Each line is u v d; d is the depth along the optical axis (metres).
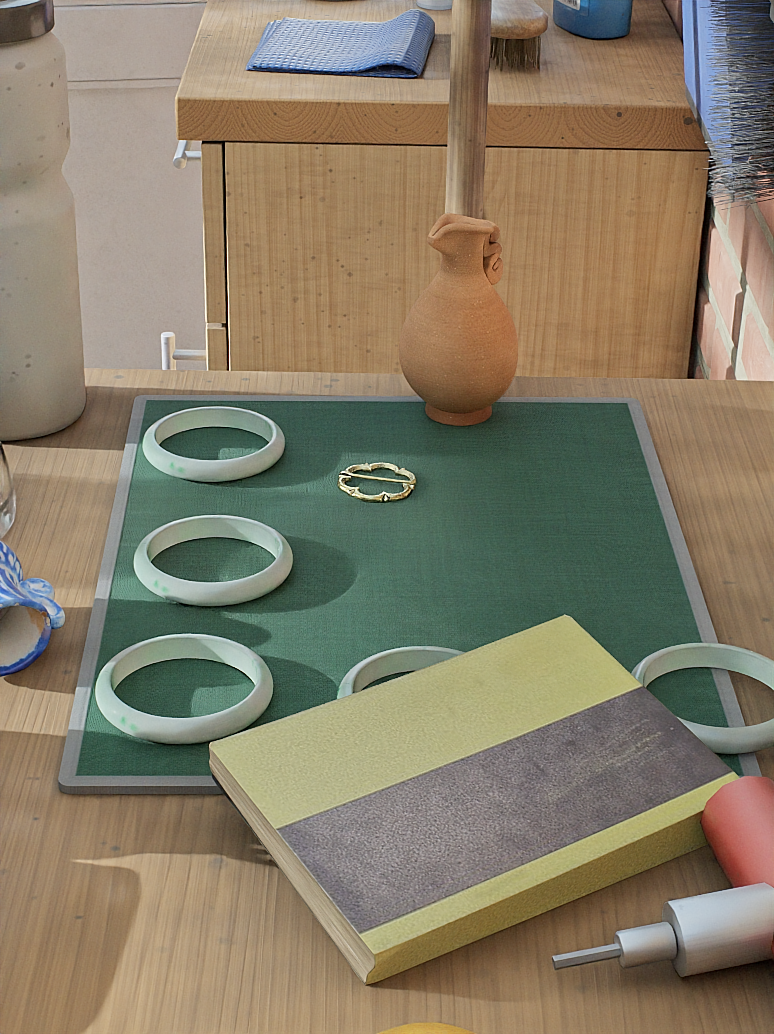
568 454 0.966
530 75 1.670
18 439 0.972
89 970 0.639
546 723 0.720
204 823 0.709
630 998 0.632
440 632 0.818
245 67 1.676
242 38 1.758
